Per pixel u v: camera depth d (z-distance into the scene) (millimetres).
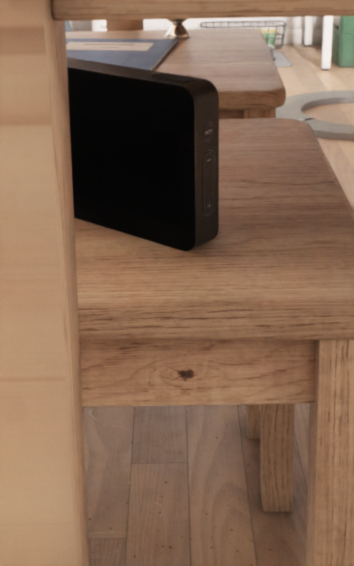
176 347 542
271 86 1018
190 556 989
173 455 1159
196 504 1069
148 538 1017
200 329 517
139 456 1158
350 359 530
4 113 328
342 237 606
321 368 533
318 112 2732
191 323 516
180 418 1236
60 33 362
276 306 515
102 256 583
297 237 607
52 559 419
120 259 578
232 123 876
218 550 997
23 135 332
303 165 751
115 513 1057
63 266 371
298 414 1240
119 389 554
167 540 1013
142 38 1313
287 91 2988
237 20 3735
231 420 1229
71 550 417
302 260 572
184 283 544
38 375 376
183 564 978
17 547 416
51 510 407
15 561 420
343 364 531
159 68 1118
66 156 382
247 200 675
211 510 1059
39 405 383
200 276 552
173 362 546
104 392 555
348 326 514
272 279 547
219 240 605
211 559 984
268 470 1030
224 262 571
